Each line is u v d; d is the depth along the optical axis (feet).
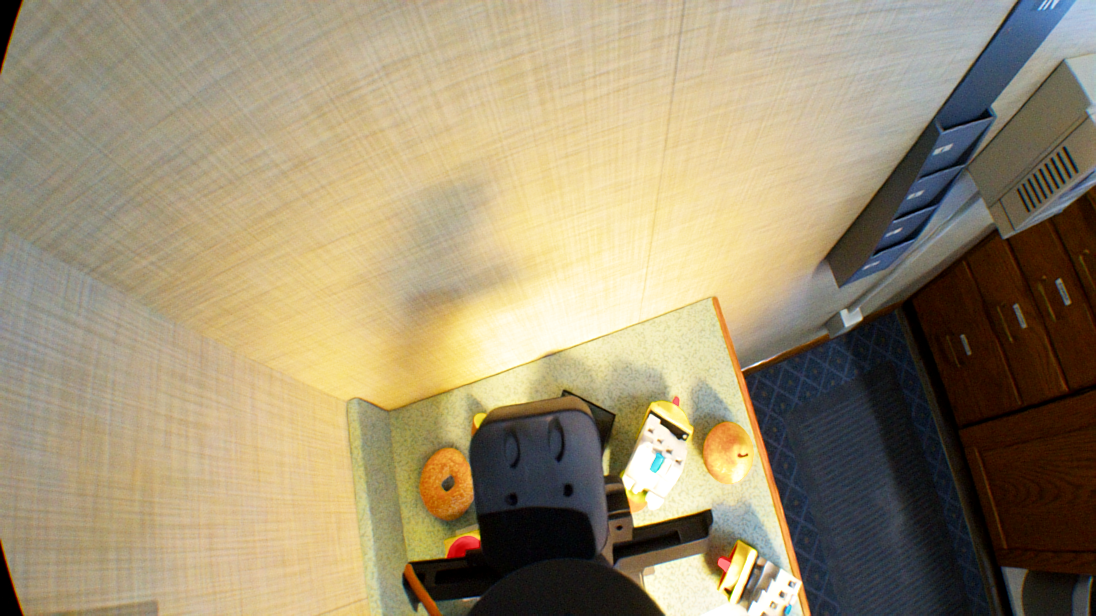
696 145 1.148
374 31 0.630
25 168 0.500
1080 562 2.719
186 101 0.579
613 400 2.140
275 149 0.733
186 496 0.927
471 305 1.528
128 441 0.789
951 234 2.939
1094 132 1.156
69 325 0.685
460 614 1.897
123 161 0.599
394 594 1.761
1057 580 3.178
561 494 0.475
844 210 1.842
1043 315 2.967
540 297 1.647
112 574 0.662
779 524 1.904
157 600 0.754
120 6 0.422
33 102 0.438
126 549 0.714
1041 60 1.191
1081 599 2.792
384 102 0.747
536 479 0.473
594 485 0.477
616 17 0.752
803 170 1.427
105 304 0.791
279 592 1.173
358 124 0.765
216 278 0.949
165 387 0.938
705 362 2.155
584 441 0.477
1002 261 3.332
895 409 4.753
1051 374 2.953
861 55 0.995
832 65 1.005
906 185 1.578
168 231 0.769
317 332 1.337
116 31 0.442
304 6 0.552
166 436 0.908
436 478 2.018
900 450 4.608
